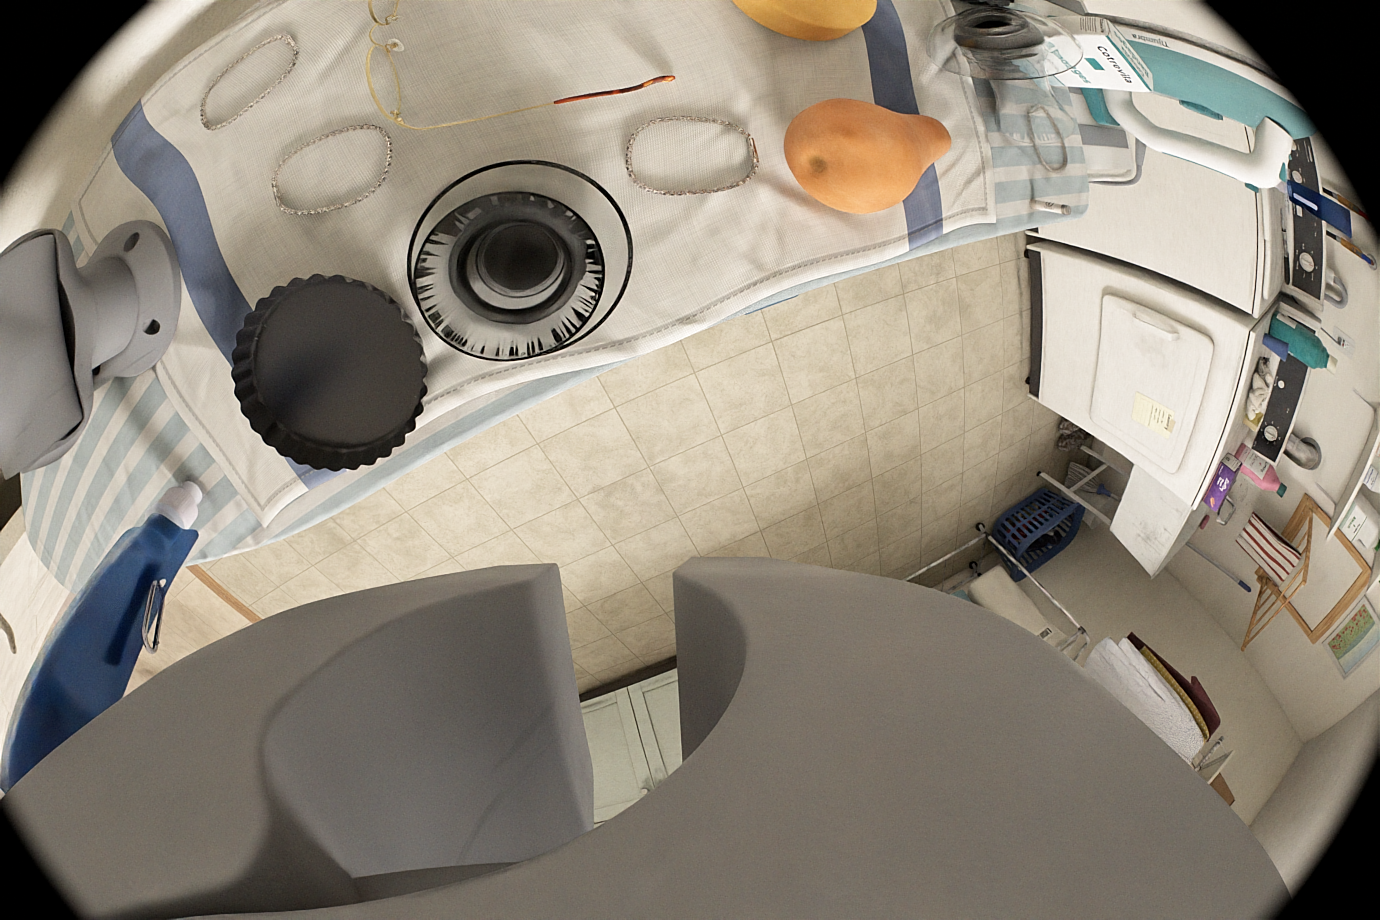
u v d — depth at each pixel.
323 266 0.168
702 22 0.133
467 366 0.226
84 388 0.084
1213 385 0.642
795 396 1.322
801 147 0.162
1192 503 0.856
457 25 0.107
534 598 0.063
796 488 1.548
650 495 1.412
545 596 0.071
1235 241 0.351
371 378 0.211
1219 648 1.132
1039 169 0.210
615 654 1.877
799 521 1.652
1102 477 1.985
